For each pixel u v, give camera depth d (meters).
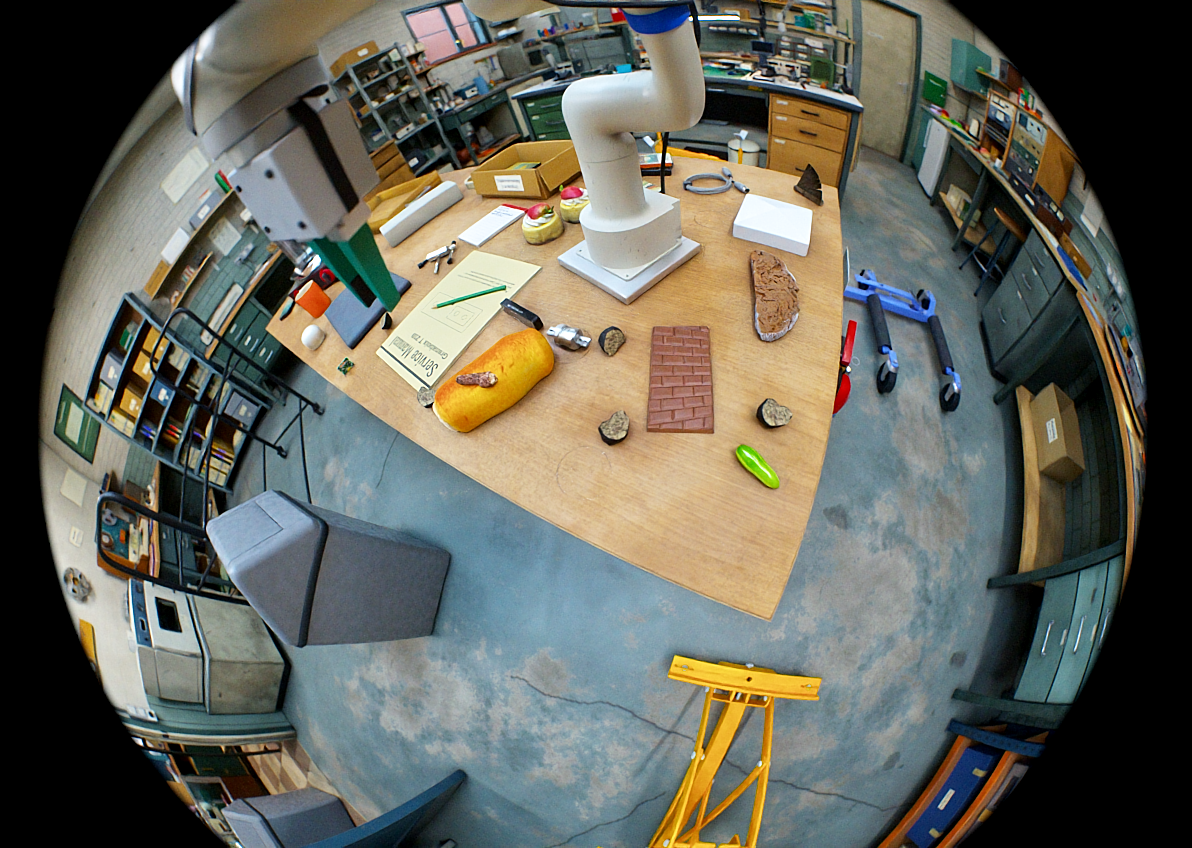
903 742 0.467
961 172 1.021
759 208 0.465
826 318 0.390
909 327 1.149
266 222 0.113
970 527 0.735
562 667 0.950
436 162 2.773
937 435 0.930
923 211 1.473
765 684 0.714
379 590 0.832
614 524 0.346
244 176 0.075
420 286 0.632
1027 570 0.411
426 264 0.671
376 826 0.314
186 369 1.311
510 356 0.398
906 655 0.650
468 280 0.580
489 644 1.026
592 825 0.627
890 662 0.665
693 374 0.392
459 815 0.675
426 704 0.944
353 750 0.840
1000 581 0.524
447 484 1.338
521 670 0.967
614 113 0.264
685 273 0.474
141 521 0.717
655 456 0.367
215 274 1.319
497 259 0.588
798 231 0.430
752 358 0.390
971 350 0.997
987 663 0.433
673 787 0.670
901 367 1.089
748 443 0.349
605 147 0.315
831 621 0.811
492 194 0.751
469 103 2.154
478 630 1.055
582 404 0.415
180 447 1.250
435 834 0.604
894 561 0.818
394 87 1.786
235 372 1.503
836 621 0.805
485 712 0.909
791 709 0.714
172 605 0.569
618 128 0.289
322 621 0.612
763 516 0.313
